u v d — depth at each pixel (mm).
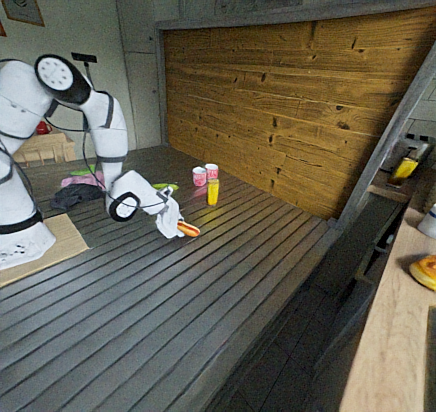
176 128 1784
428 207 842
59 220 931
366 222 1182
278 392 1069
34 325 582
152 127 2361
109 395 479
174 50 1492
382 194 1052
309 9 847
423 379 380
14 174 622
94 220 966
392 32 742
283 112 1089
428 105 1275
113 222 967
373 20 764
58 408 460
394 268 592
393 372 382
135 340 566
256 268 809
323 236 1028
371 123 853
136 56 2099
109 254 806
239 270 794
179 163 1609
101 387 485
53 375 499
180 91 1592
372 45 783
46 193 1118
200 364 533
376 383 366
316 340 1290
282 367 1157
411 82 747
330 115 943
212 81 1346
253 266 816
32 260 744
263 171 1303
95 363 520
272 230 1015
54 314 608
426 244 696
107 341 560
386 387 363
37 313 617
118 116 663
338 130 941
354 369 378
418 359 405
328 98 927
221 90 1320
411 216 838
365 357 396
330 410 539
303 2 1249
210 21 1180
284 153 1162
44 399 467
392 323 457
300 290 1314
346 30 819
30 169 1325
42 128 1726
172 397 479
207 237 934
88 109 629
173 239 906
